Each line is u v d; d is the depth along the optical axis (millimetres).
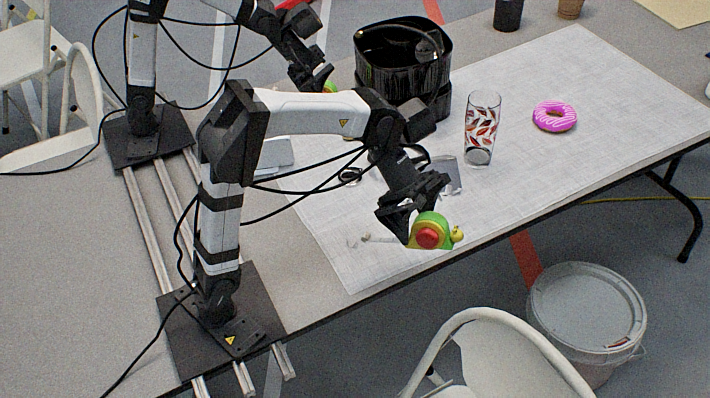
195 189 1412
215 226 955
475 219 1299
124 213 1371
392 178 1046
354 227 1303
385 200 1074
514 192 1348
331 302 1175
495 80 1636
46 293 1229
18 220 1375
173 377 1084
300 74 1460
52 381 1093
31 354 1134
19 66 2364
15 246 1321
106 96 2546
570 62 1673
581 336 1654
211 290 1034
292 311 1166
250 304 1150
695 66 1630
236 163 867
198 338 1106
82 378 1093
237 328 1104
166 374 1089
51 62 2318
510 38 1774
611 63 1659
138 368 1101
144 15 1280
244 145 854
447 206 1330
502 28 1791
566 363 995
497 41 1767
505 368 1136
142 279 1239
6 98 2718
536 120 1479
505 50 1733
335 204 1351
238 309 1132
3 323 1185
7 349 1144
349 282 1204
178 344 1099
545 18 1838
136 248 1298
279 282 1215
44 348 1141
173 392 1070
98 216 1369
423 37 1407
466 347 1195
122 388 1075
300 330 1138
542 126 1469
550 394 1057
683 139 1435
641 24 1785
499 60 1699
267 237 1298
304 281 1213
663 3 1849
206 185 922
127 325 1165
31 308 1206
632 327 1665
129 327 1162
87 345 1140
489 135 1324
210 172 883
